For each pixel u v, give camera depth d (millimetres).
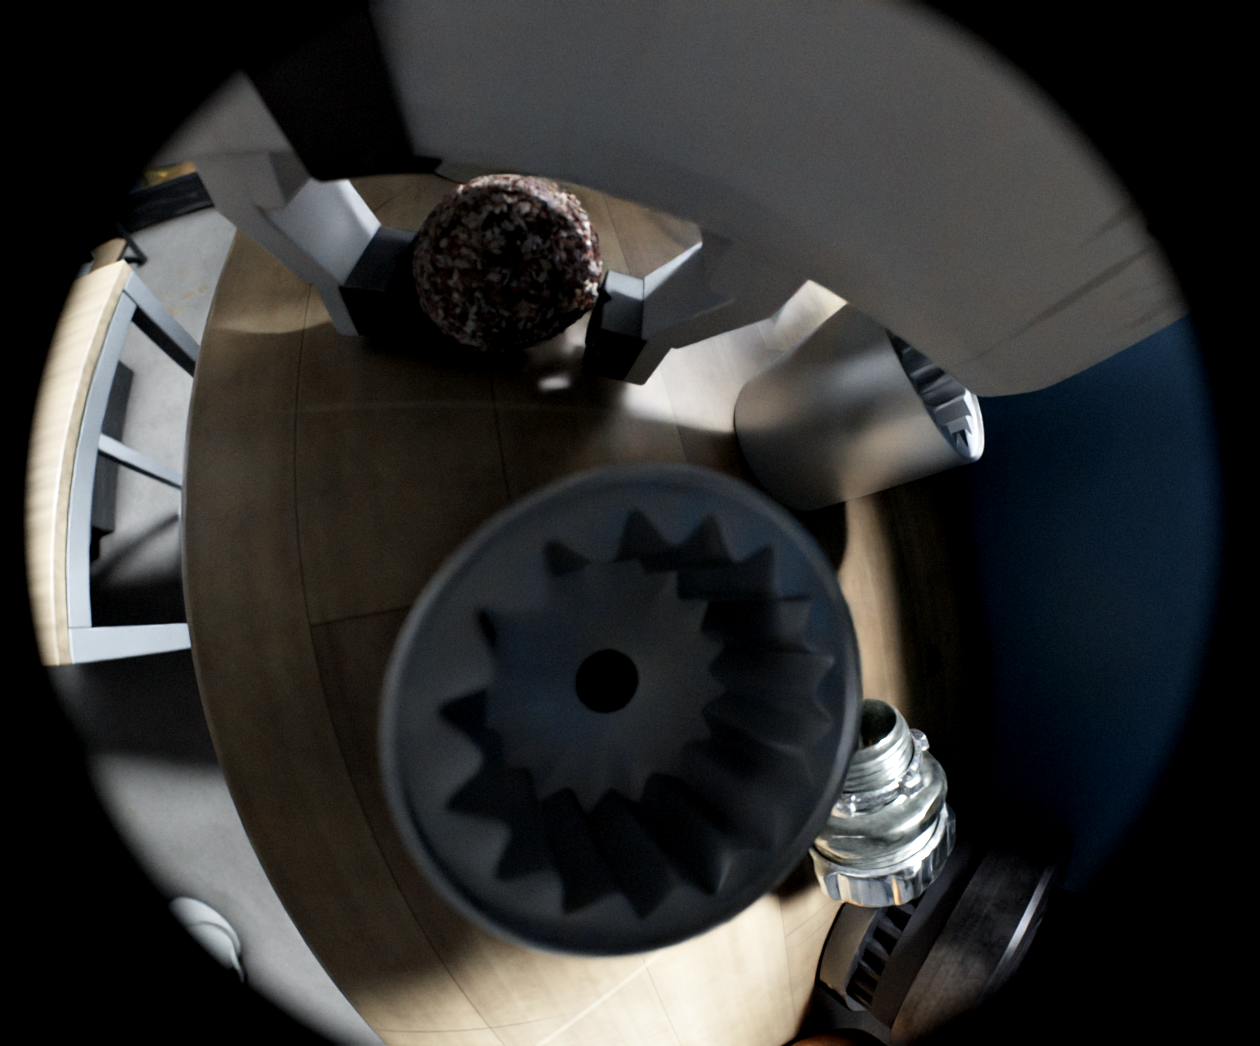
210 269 684
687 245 110
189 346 264
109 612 458
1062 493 90
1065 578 91
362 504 62
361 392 66
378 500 64
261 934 410
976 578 131
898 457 65
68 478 115
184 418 630
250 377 56
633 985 56
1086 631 82
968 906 53
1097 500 77
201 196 616
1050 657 95
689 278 60
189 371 286
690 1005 59
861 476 75
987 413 115
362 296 51
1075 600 87
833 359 66
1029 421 98
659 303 64
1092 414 74
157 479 448
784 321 120
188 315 648
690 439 93
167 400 608
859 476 75
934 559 130
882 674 105
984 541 125
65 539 111
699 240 114
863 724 79
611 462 83
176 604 562
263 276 59
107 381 150
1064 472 88
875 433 64
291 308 61
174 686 517
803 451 81
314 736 50
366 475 64
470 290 53
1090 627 80
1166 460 52
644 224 106
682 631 52
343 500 61
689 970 62
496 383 77
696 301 57
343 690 54
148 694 475
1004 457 111
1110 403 67
